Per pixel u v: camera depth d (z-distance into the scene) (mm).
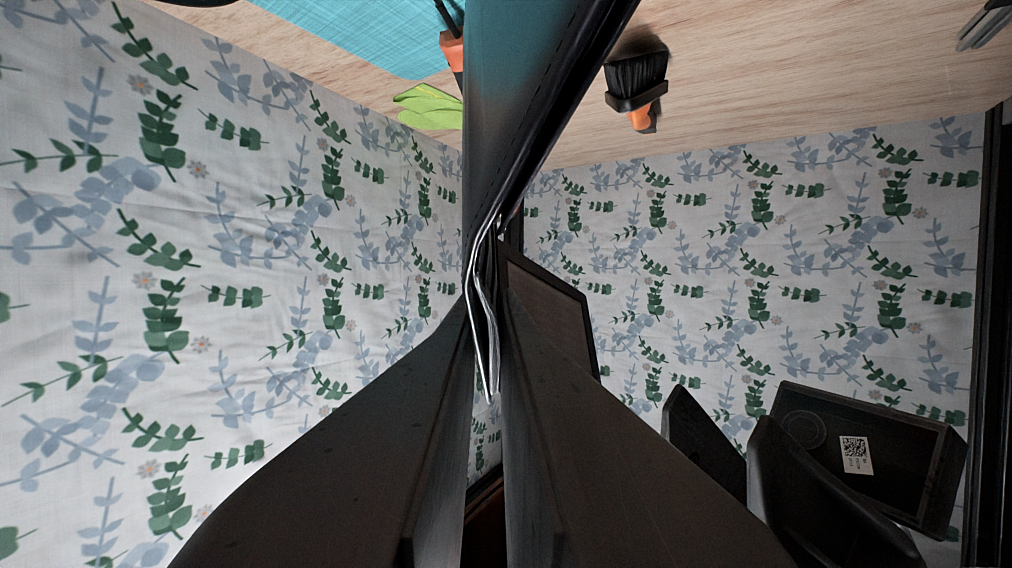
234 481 459
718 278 784
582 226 923
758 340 753
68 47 335
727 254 775
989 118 587
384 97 575
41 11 322
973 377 605
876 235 664
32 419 324
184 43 406
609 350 899
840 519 137
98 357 357
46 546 332
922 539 645
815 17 387
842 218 686
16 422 317
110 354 364
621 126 676
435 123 659
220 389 444
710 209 788
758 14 384
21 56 314
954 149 615
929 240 632
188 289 415
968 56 452
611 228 889
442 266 781
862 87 528
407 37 426
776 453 118
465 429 79
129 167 372
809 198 708
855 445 177
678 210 818
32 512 325
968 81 509
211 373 436
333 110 559
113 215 363
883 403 665
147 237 384
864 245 672
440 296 778
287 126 502
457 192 817
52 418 333
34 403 324
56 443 336
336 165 566
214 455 440
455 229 815
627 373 879
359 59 474
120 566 374
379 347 645
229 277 449
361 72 504
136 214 377
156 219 390
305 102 522
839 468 178
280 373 503
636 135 718
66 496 342
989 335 575
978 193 604
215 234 435
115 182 363
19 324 316
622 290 880
